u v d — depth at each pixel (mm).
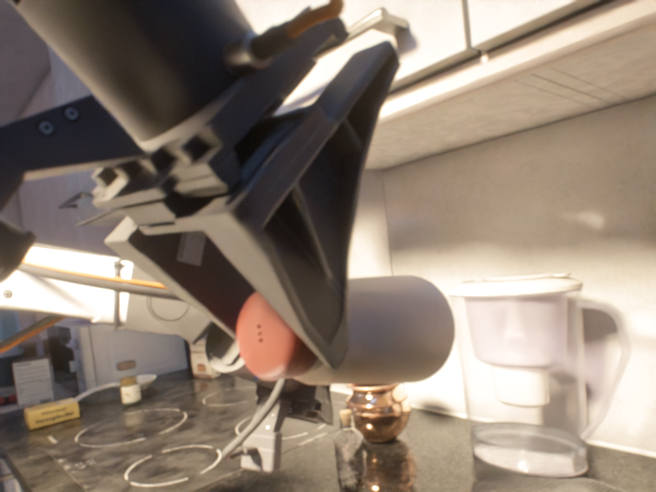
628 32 337
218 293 212
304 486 658
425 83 457
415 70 443
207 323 410
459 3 403
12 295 407
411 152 798
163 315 406
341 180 184
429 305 248
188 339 409
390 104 491
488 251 786
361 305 214
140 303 409
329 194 182
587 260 675
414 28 438
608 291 660
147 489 700
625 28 336
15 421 1137
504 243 764
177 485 703
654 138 601
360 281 232
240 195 133
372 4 471
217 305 212
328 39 175
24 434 1027
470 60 423
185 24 142
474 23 395
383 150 759
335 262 187
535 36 378
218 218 135
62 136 132
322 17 125
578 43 357
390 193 924
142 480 733
